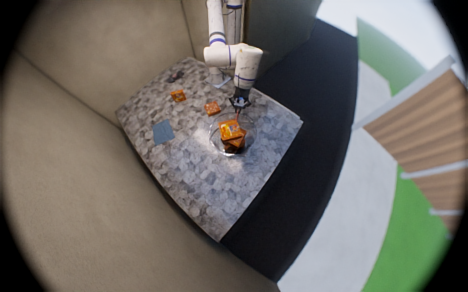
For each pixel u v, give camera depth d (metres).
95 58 0.840
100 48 0.822
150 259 0.458
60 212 0.236
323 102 2.122
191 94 1.207
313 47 3.149
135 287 0.267
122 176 0.879
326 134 1.831
